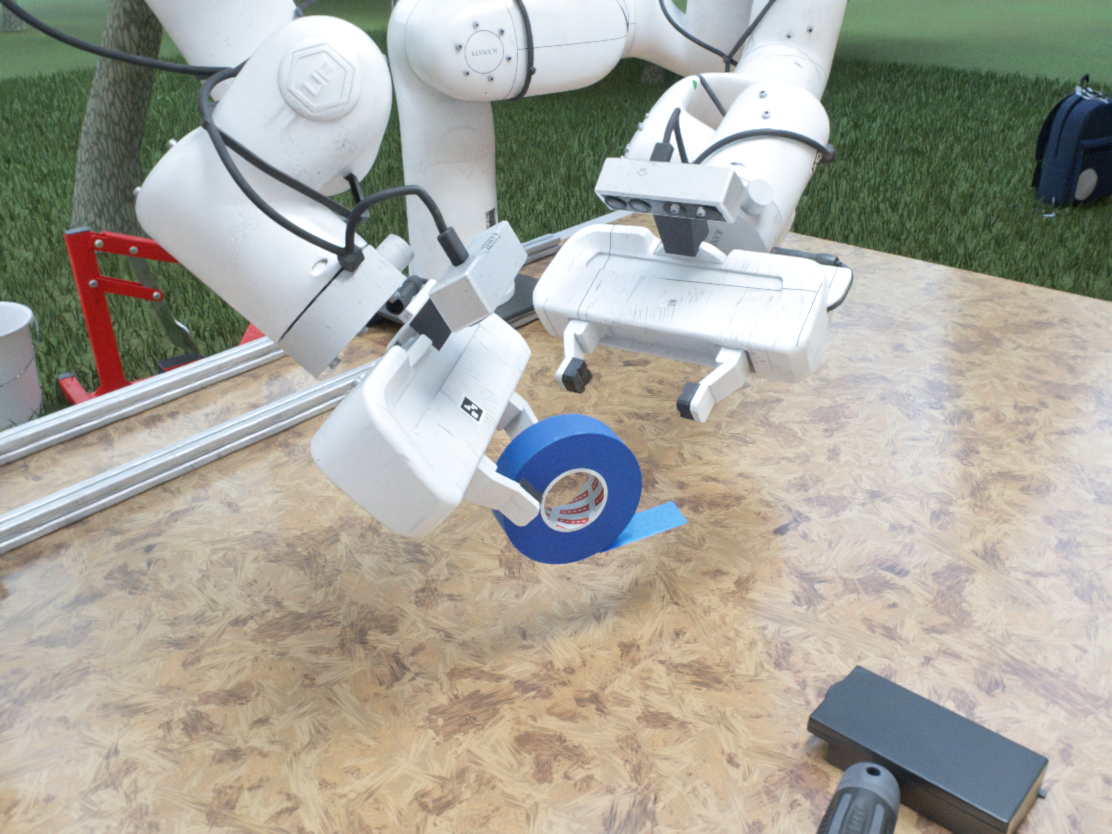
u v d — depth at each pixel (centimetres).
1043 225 383.4
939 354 102.5
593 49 94.4
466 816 52.6
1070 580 69.5
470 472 52.1
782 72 88.6
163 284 332.1
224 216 51.5
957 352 102.8
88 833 51.9
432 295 50.3
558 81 94.8
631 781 54.5
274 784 54.6
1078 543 73.3
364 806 53.3
